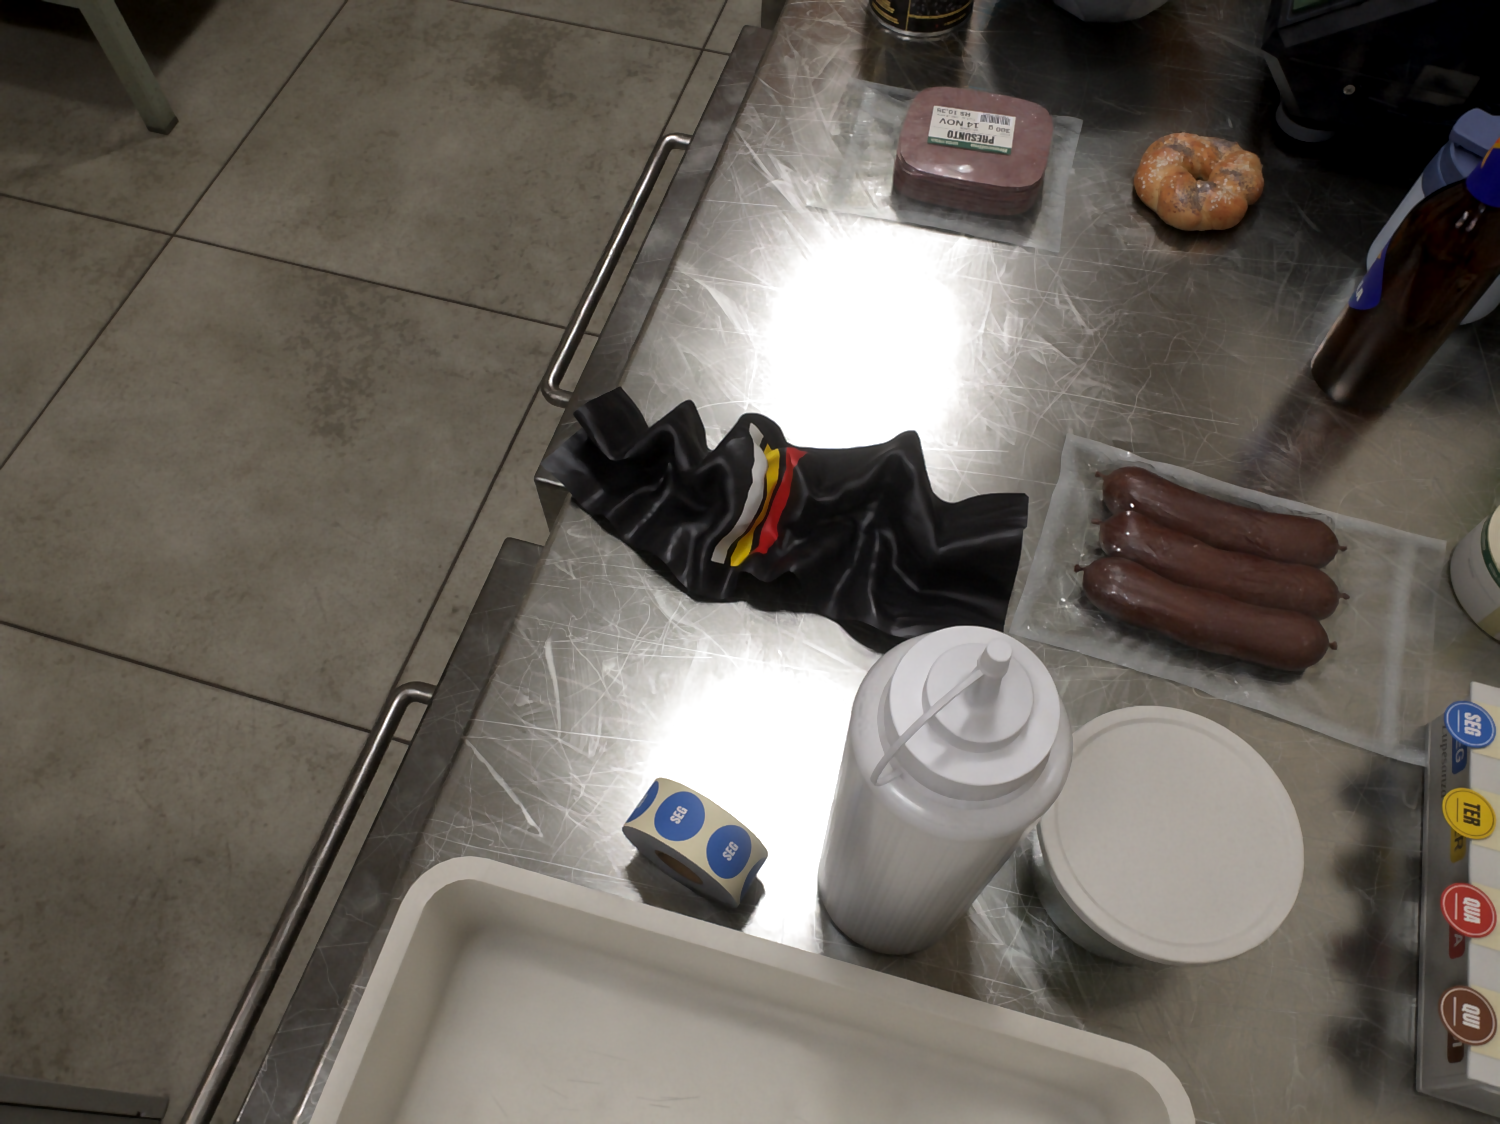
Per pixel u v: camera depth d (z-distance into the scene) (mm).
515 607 728
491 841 597
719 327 767
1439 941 553
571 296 1700
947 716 360
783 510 674
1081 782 535
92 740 1359
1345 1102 537
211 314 1682
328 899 1269
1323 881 588
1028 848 596
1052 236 808
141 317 1679
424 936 523
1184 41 912
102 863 1288
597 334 1665
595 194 1803
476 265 1730
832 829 485
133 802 1322
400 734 1363
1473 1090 505
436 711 693
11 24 2006
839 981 502
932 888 438
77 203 1793
